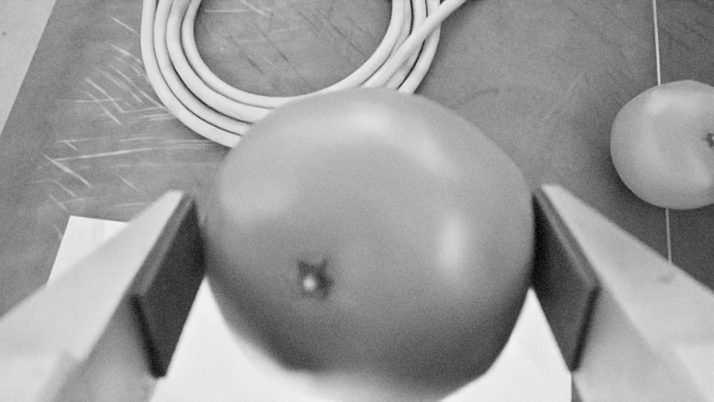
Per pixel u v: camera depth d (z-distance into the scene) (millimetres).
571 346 92
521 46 352
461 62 351
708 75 336
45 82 367
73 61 372
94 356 74
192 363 292
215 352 294
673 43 345
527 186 318
